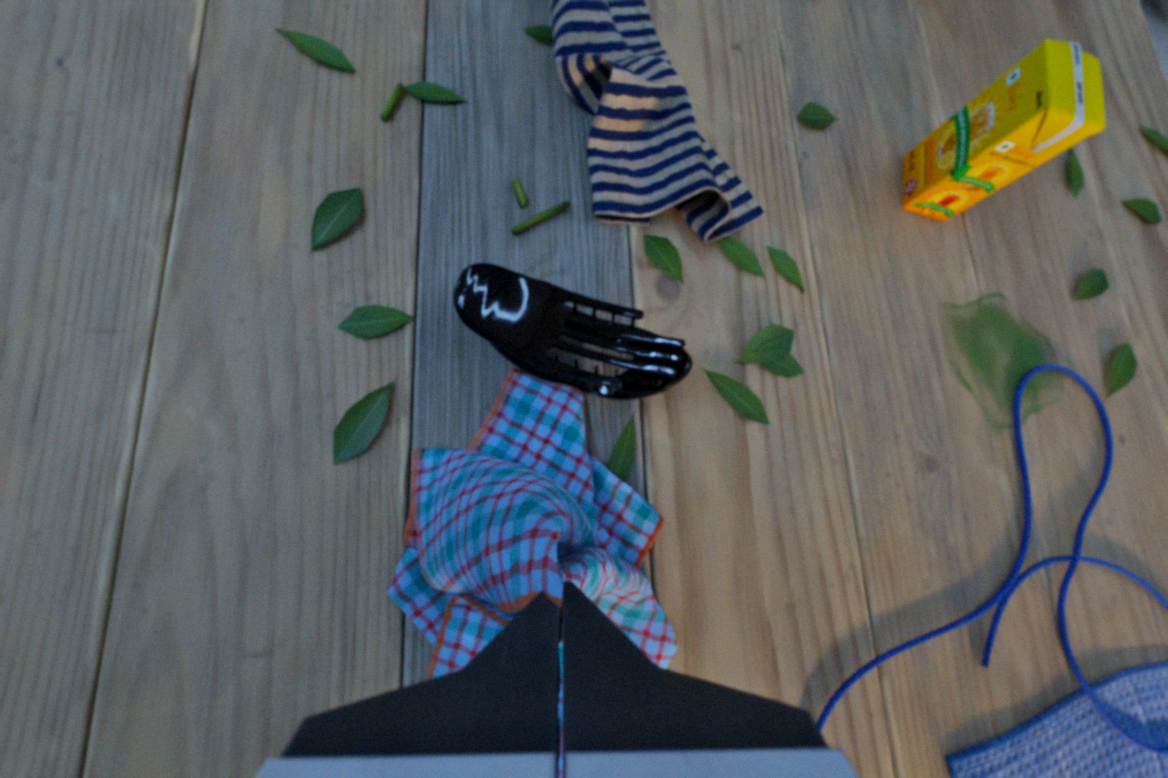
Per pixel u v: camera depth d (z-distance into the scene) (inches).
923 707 11.33
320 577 9.85
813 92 15.07
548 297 10.84
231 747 8.99
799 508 11.92
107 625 9.20
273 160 11.65
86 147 10.98
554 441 10.79
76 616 9.03
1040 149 11.50
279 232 11.28
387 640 9.80
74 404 9.80
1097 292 15.00
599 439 11.46
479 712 2.74
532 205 12.55
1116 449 13.96
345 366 10.86
